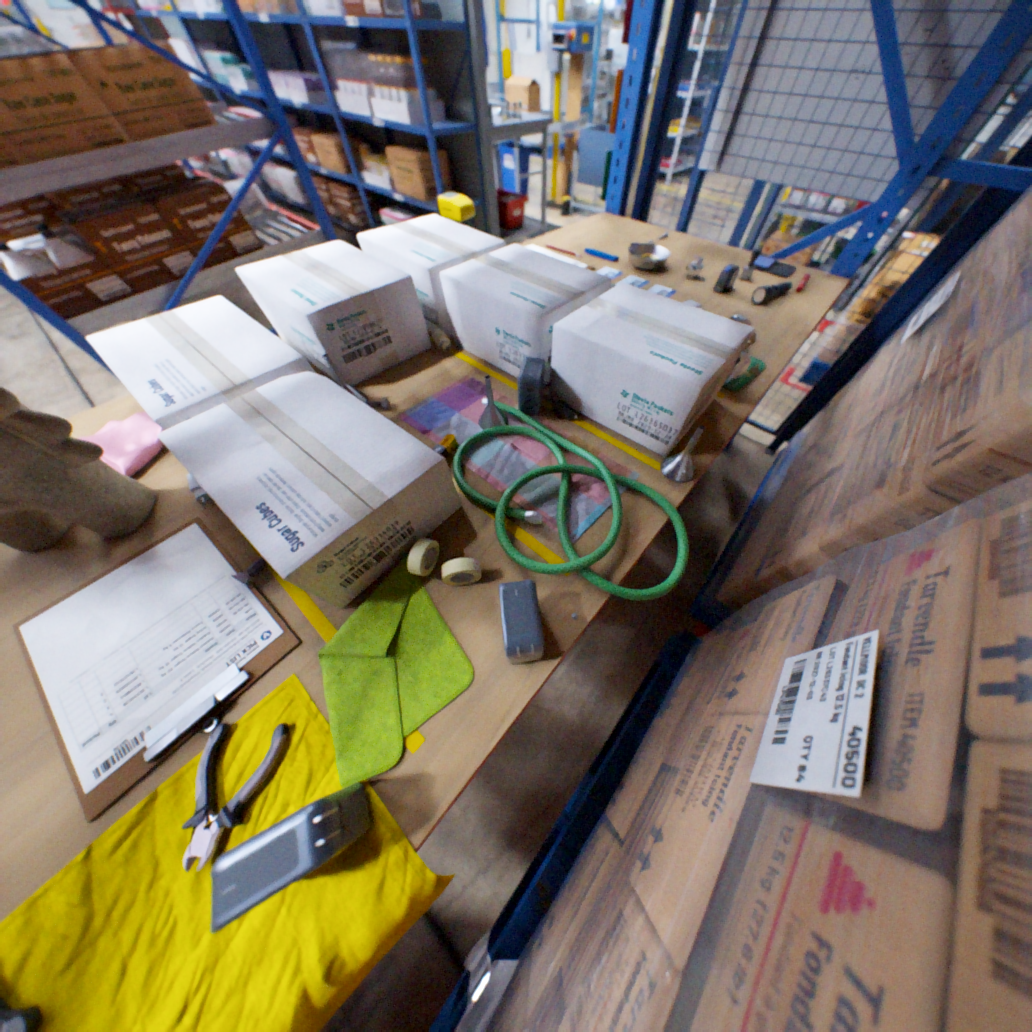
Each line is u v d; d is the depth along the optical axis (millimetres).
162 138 1460
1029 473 371
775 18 999
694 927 278
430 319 814
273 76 2753
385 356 731
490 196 2603
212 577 460
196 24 3514
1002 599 248
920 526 476
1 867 303
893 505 484
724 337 563
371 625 424
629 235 1293
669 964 277
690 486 580
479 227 2852
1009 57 733
